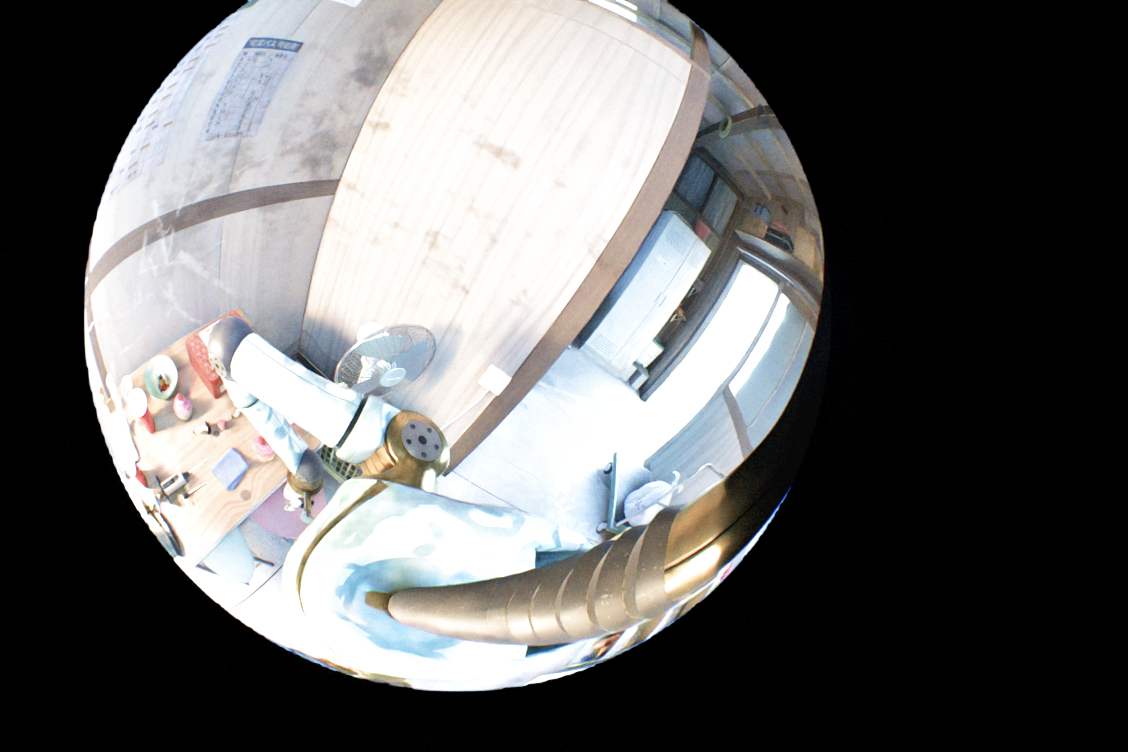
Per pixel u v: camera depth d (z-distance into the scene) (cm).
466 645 9.4
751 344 134.0
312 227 103.4
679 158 57.1
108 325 22.1
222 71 25.2
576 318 86.5
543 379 240.4
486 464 152.1
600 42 49.9
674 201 252.8
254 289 91.4
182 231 48.1
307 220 98.4
